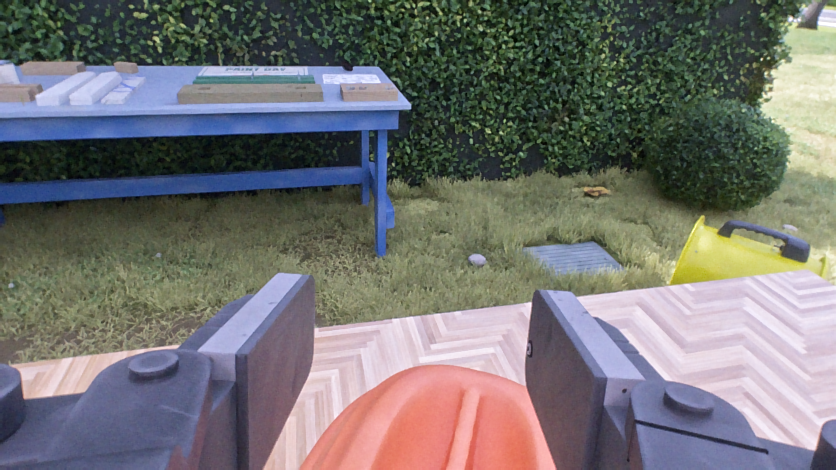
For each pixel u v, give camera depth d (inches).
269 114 67.88
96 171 92.01
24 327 66.60
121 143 92.10
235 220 94.32
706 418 2.04
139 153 95.13
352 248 89.12
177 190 91.49
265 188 95.63
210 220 93.53
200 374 2.14
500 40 100.46
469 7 97.55
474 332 27.68
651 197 112.77
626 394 2.44
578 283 78.58
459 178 115.71
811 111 198.85
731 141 95.98
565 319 3.14
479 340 27.10
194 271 78.03
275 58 93.46
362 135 95.28
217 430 2.27
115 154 92.92
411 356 25.74
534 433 13.85
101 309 69.52
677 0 107.61
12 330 65.47
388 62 98.22
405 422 14.51
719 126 96.08
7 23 80.03
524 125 112.15
